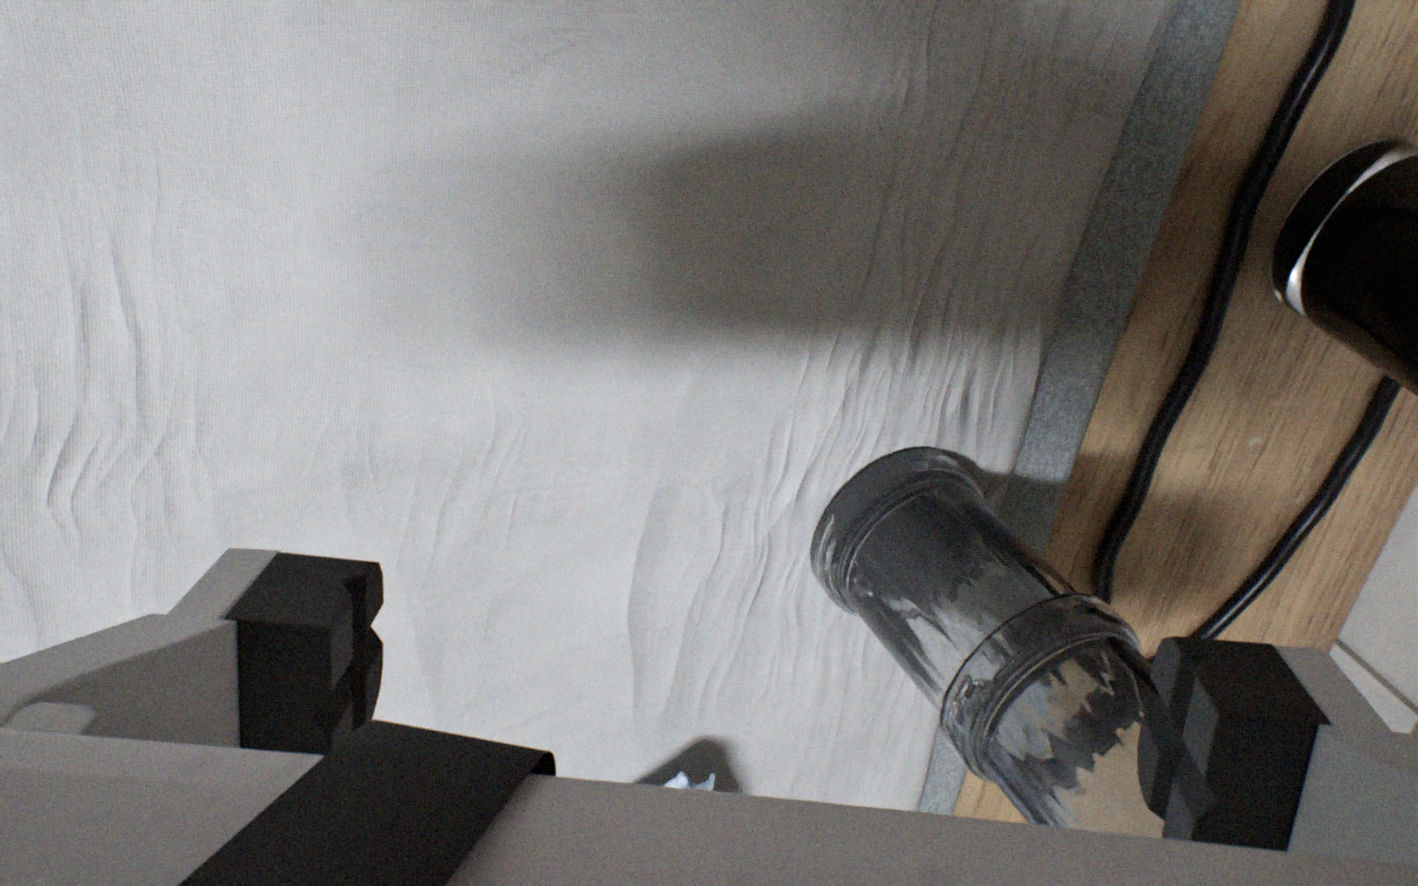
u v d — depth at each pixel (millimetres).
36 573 312
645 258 330
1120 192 380
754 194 332
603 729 416
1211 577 543
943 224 360
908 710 471
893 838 83
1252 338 472
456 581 362
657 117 310
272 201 286
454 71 286
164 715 116
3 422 290
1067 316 398
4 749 85
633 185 317
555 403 343
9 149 261
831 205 343
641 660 406
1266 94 413
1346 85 423
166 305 290
